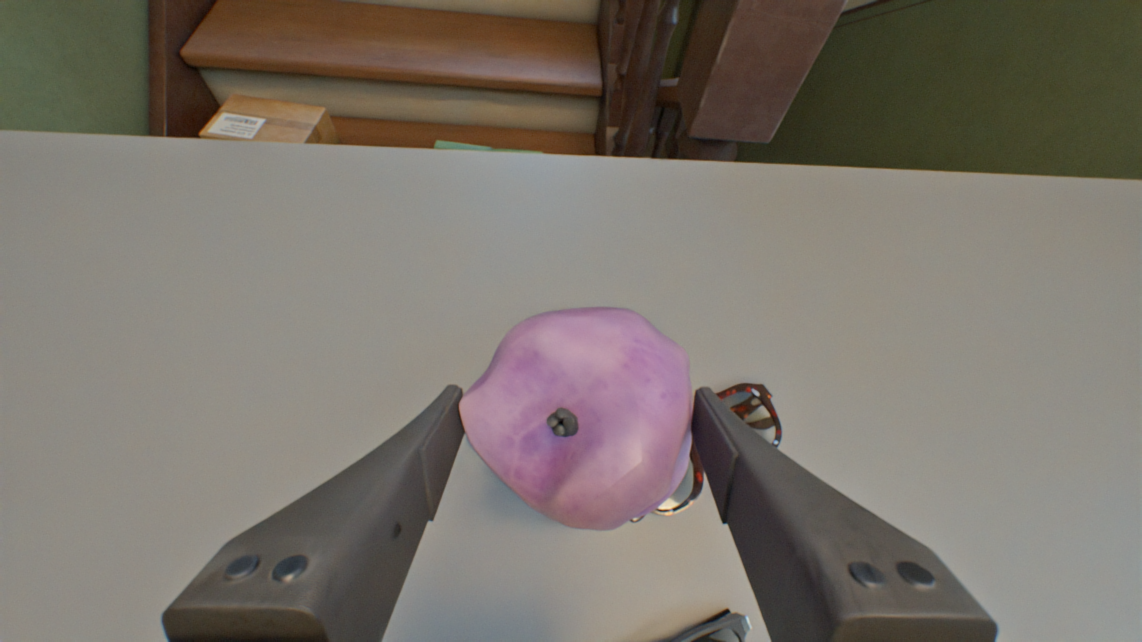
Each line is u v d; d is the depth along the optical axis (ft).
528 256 1.393
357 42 3.923
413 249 1.362
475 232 1.420
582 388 0.402
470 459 1.067
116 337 1.130
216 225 1.333
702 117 2.003
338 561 0.228
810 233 1.570
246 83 3.959
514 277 1.347
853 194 1.700
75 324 1.136
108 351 1.110
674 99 3.347
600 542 1.004
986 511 1.130
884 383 1.290
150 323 1.158
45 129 2.765
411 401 1.123
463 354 1.203
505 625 0.909
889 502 1.117
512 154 1.621
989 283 1.535
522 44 4.171
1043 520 1.133
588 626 0.923
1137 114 3.607
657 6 2.683
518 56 4.065
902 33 5.926
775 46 1.746
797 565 0.238
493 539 0.986
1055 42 4.185
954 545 1.080
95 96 3.077
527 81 3.921
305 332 1.189
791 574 0.243
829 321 1.383
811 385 1.263
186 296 1.207
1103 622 1.026
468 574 0.948
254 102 3.762
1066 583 1.061
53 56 2.803
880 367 1.317
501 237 1.420
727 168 1.703
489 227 1.436
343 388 1.123
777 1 1.610
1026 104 4.420
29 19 2.665
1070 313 1.503
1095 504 1.169
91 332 1.130
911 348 1.363
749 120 2.024
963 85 5.071
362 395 1.119
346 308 1.237
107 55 3.157
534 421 0.405
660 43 2.435
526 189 1.539
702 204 1.589
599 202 1.543
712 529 1.042
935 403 1.274
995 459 1.205
